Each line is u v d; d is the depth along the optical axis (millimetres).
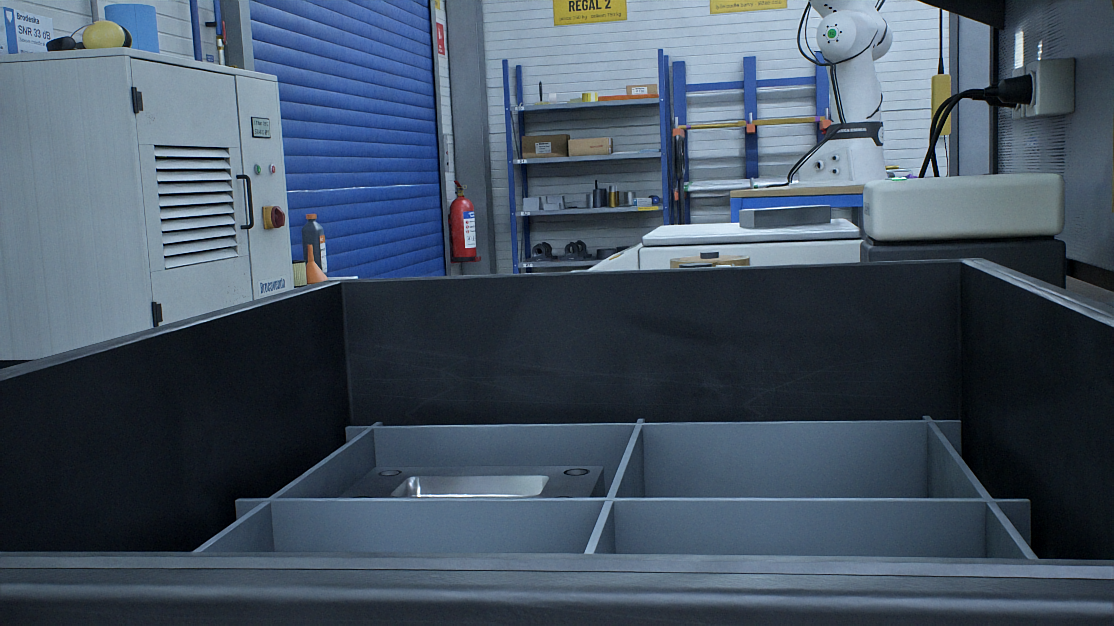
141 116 2679
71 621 132
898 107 7396
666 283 505
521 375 521
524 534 391
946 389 491
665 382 510
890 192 1225
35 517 300
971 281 464
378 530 399
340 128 5474
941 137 7375
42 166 2688
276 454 452
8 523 289
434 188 7017
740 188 7200
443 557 133
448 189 7596
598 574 127
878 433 481
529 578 126
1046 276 1208
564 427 503
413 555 135
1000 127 1817
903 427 479
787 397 503
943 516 368
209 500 395
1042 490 362
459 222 7481
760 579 123
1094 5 1333
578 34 7698
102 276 2697
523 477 467
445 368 526
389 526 399
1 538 287
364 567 134
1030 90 1395
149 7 3304
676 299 505
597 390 516
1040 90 1379
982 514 366
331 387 514
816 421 487
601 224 7831
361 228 5722
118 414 340
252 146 3253
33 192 2701
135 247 2673
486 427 509
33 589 133
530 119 7827
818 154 2623
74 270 2707
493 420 525
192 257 2912
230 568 137
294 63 4956
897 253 1231
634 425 498
